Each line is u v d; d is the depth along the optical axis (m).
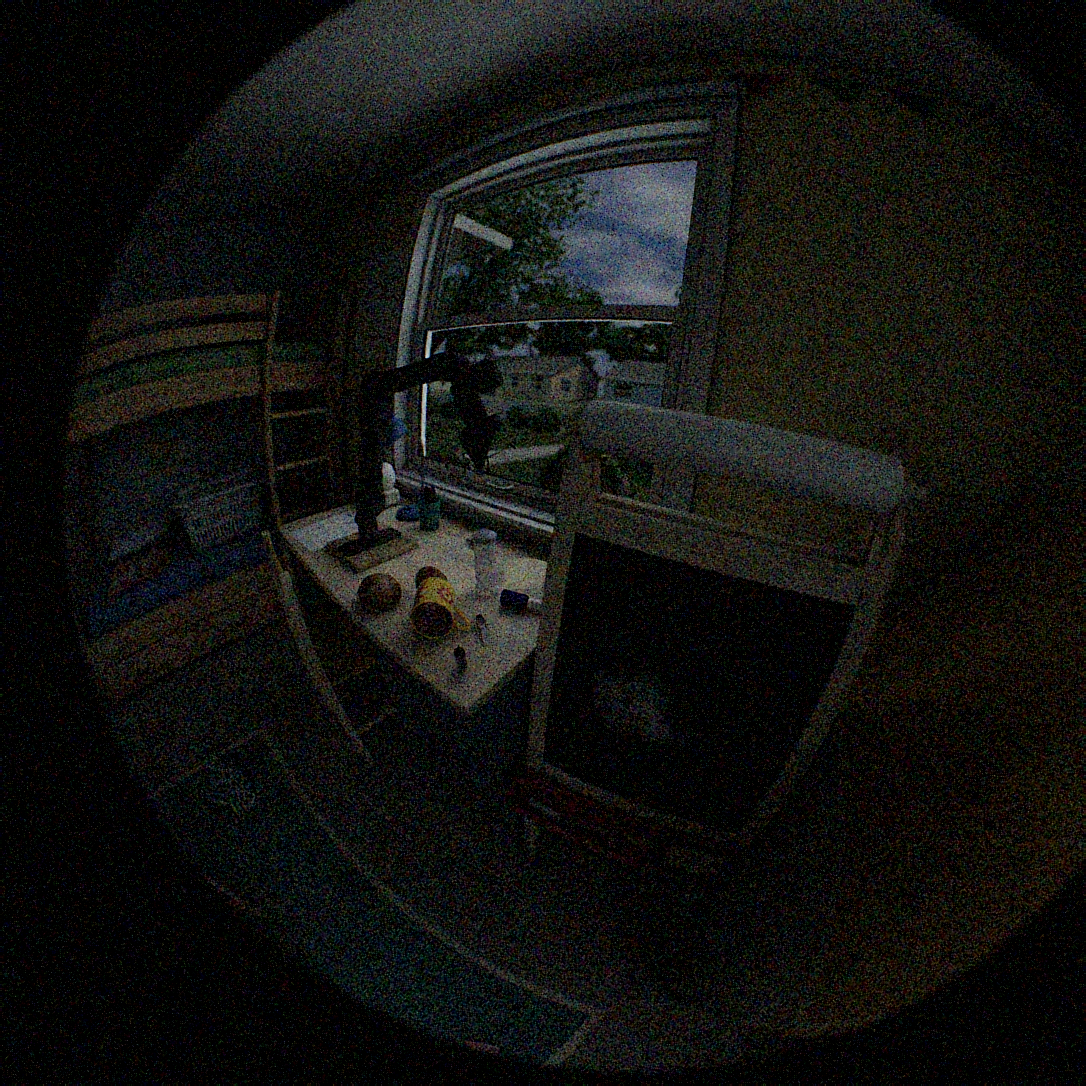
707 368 0.748
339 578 0.662
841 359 0.647
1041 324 0.388
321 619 0.845
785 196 0.581
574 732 0.560
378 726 0.914
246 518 1.055
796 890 0.285
